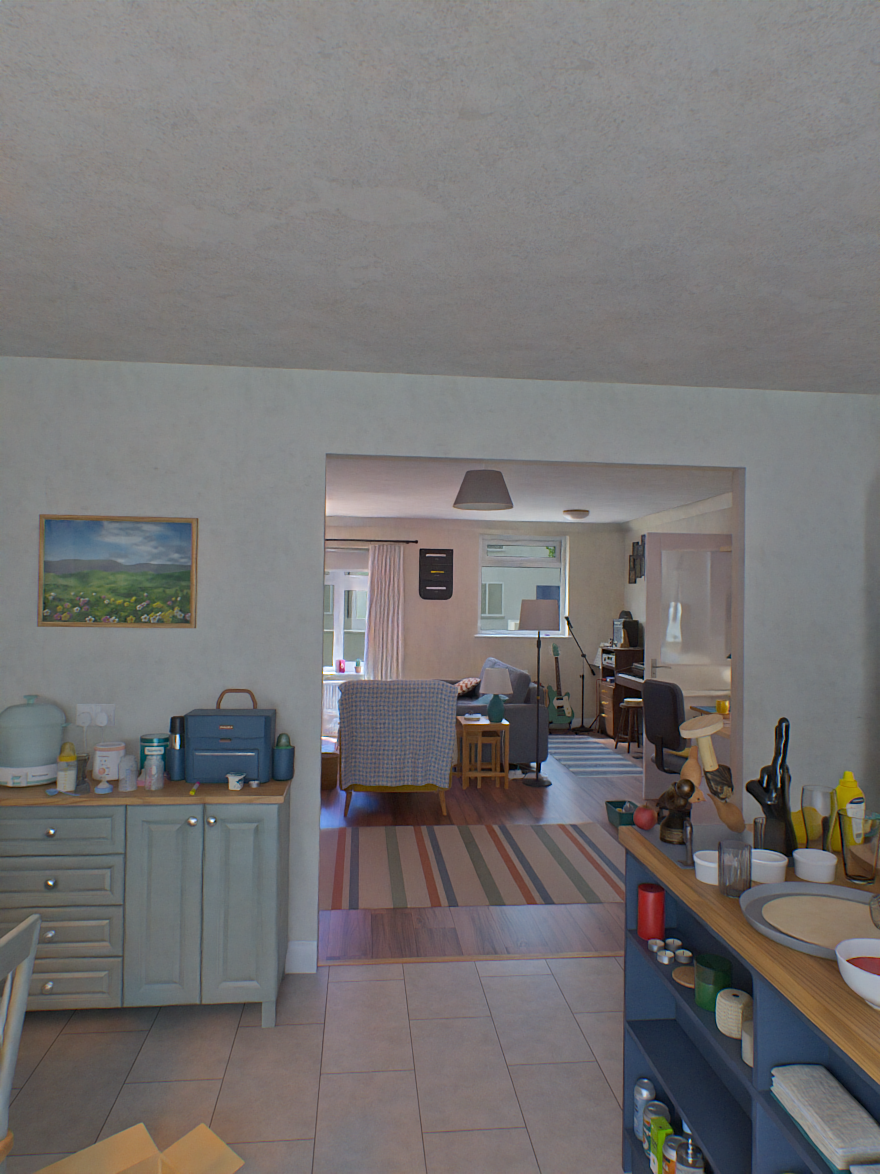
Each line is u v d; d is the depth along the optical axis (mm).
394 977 3140
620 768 7118
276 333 2782
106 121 1549
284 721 3188
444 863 4495
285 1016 2836
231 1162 1923
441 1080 2473
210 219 1947
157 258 2177
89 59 1370
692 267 2184
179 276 2297
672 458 3373
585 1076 2504
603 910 3852
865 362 3015
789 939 1367
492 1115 2308
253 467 3190
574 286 2328
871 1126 1239
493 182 1755
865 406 3468
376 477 6066
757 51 1326
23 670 3087
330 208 1883
